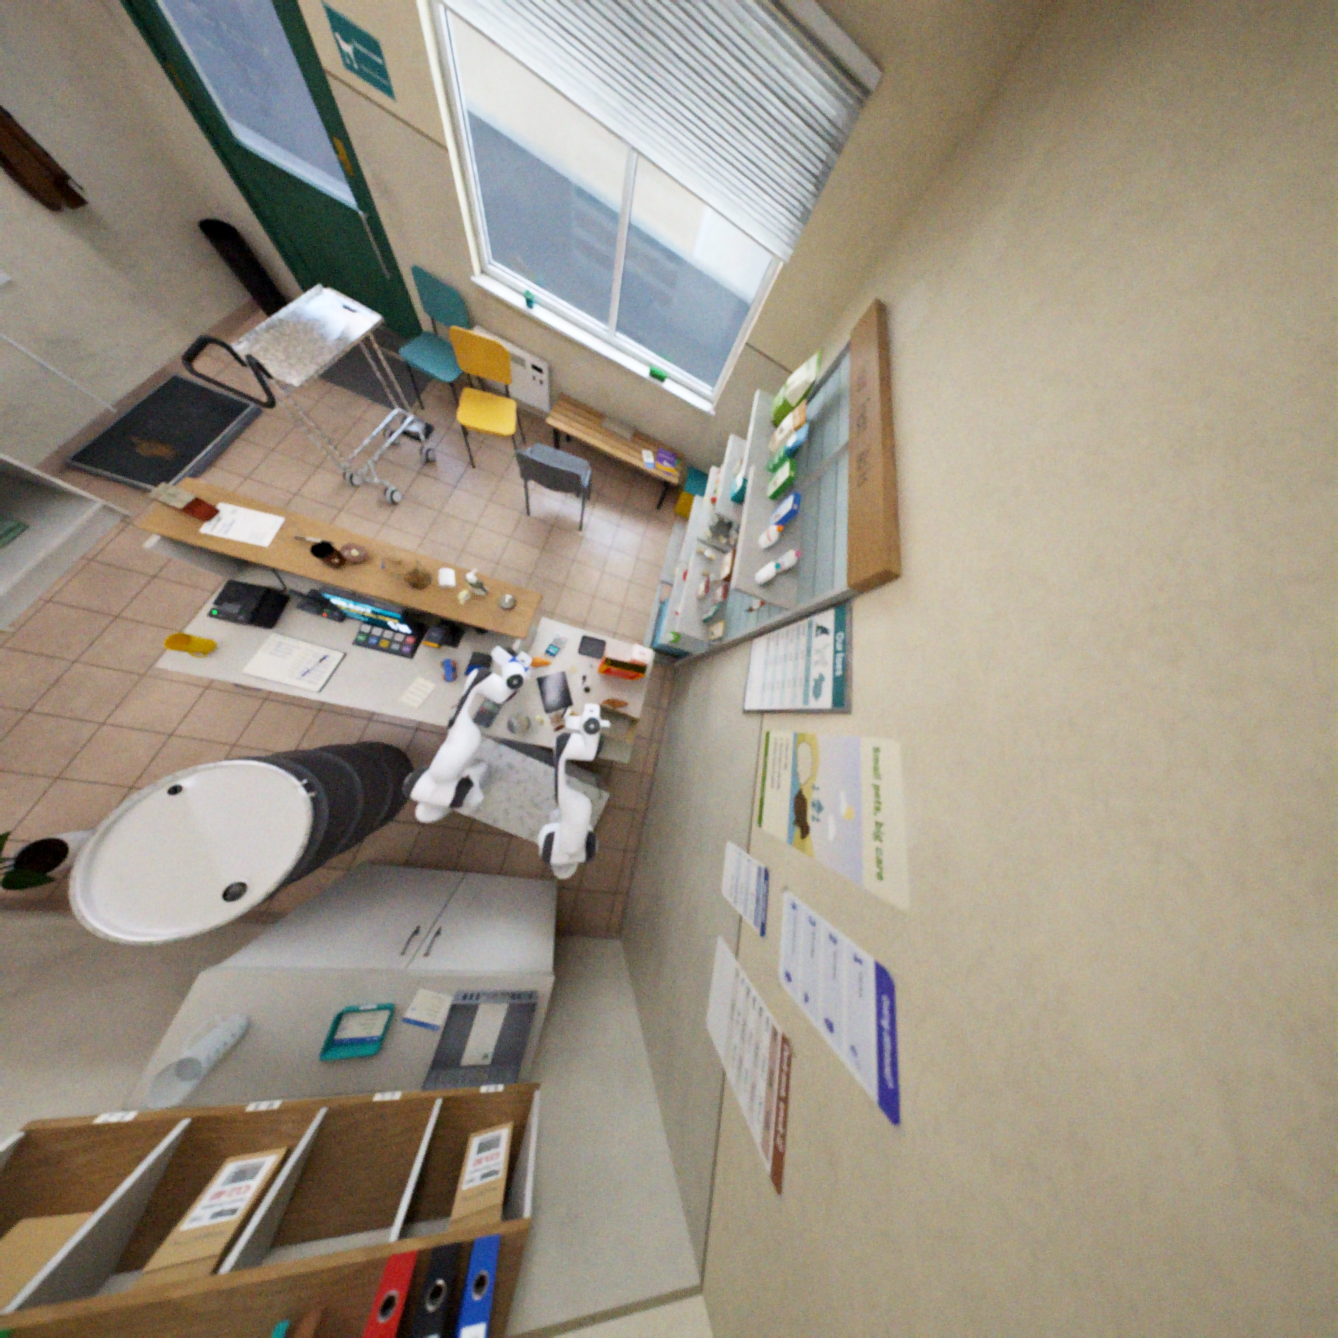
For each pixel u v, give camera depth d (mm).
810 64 1186
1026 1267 409
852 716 915
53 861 1361
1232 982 347
